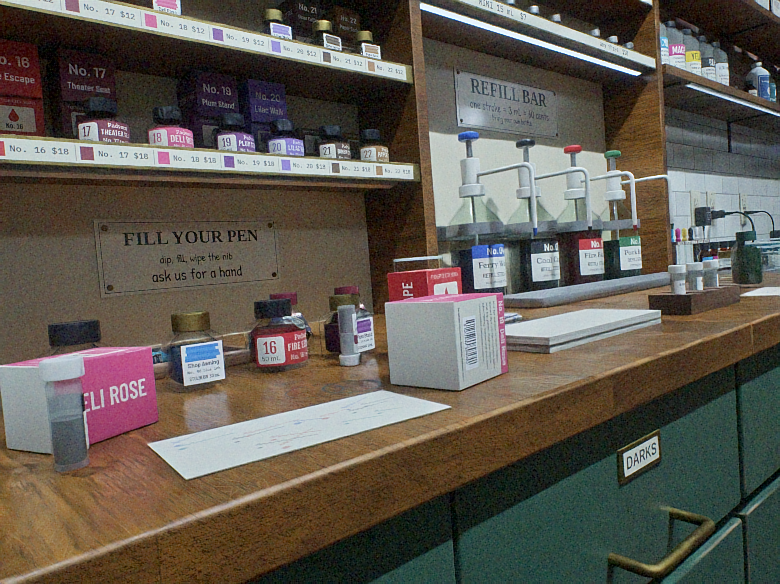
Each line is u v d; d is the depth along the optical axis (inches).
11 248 26.48
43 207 27.32
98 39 25.64
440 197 44.50
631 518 17.53
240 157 27.70
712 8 70.92
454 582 12.54
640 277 48.21
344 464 10.04
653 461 18.32
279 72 31.67
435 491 11.38
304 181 31.33
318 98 37.06
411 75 34.98
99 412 12.48
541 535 14.59
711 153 78.15
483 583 13.14
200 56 28.52
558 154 54.83
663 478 18.92
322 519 9.67
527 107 51.60
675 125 71.15
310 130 34.09
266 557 8.99
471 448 12.07
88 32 24.86
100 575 7.47
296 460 10.31
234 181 29.01
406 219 36.62
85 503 9.03
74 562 7.29
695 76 60.22
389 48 36.42
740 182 84.84
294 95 36.03
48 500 9.28
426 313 15.06
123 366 13.07
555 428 14.03
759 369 24.80
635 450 17.56
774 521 25.75
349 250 38.84
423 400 13.82
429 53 43.96
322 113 37.59
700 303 26.66
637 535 17.75
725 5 70.31
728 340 21.10
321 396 15.28
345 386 16.36
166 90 31.12
